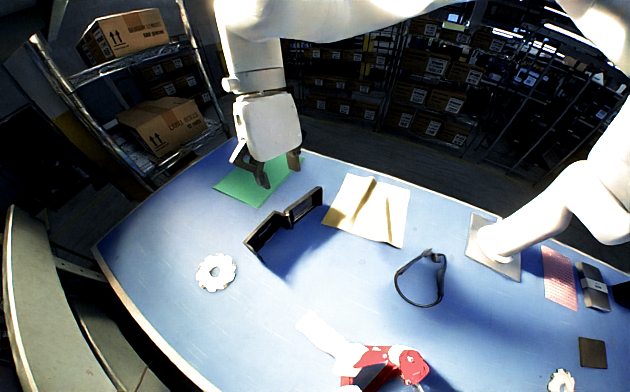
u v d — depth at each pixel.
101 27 0.272
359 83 2.090
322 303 0.343
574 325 0.232
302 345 0.290
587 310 0.244
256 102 0.220
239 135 0.258
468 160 2.084
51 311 0.133
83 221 1.472
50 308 0.135
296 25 0.133
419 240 0.432
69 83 0.264
